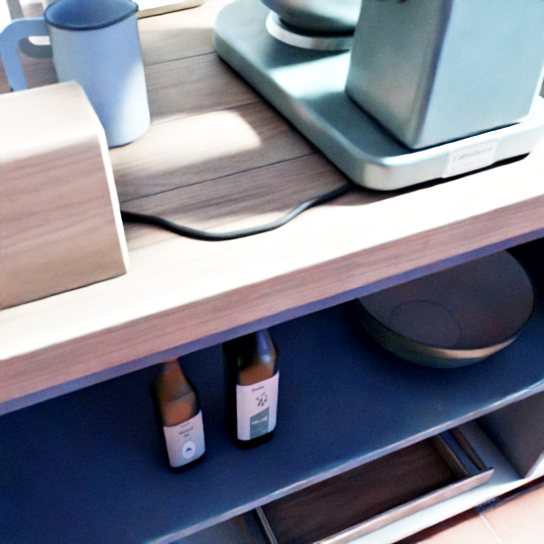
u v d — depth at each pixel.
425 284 0.997
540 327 0.959
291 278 0.442
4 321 0.404
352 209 0.479
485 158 0.496
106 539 0.740
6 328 0.400
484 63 0.435
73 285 0.419
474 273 0.968
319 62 0.574
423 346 0.798
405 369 0.907
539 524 1.243
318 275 0.452
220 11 0.662
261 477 0.792
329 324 0.971
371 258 0.463
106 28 0.478
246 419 0.762
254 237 0.458
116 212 0.392
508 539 1.224
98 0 0.517
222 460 0.810
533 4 0.418
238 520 1.097
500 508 1.268
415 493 1.163
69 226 0.384
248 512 1.152
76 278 0.415
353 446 0.820
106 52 0.489
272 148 0.540
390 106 0.469
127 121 0.535
